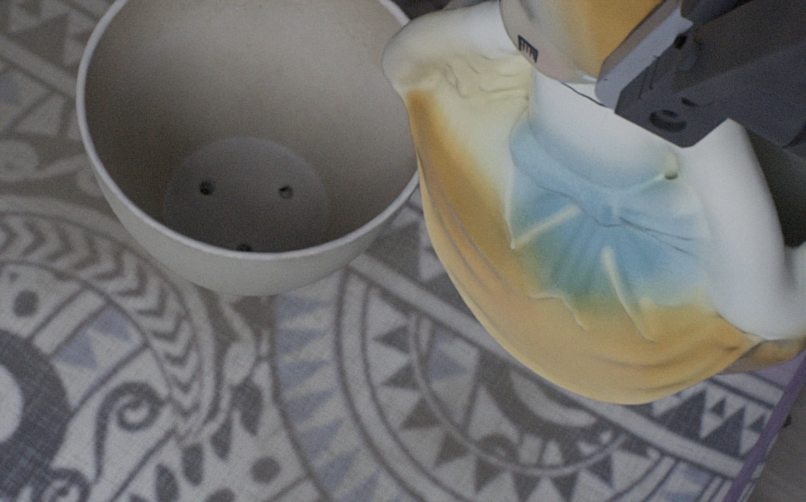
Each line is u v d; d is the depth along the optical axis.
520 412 0.607
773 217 0.402
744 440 0.637
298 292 0.616
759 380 0.641
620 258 0.424
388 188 0.592
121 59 0.587
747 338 0.423
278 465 0.590
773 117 0.309
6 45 0.646
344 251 0.551
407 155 0.584
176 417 0.594
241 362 0.603
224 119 0.628
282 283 0.564
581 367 0.455
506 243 0.441
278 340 0.608
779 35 0.278
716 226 0.403
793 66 0.279
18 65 0.643
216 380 0.601
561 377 0.465
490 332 0.472
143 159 0.611
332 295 0.616
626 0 0.350
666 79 0.340
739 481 0.633
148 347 0.602
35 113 0.637
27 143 0.631
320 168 0.627
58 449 0.587
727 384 0.631
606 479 0.605
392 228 0.628
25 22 0.649
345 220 0.612
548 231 0.432
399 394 0.604
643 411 0.616
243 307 0.612
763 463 0.659
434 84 0.443
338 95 0.613
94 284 0.612
